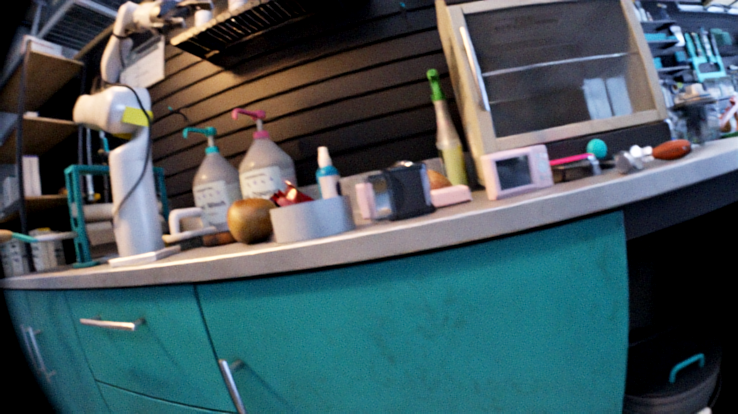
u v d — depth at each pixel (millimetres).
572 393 371
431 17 1010
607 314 365
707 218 607
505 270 385
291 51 1082
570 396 372
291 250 413
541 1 555
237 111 869
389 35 1032
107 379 511
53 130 1124
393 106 1035
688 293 702
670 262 807
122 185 529
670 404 415
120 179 529
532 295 380
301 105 1079
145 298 471
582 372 369
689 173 333
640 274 902
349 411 419
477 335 391
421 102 1022
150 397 489
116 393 508
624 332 360
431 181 621
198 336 454
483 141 580
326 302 419
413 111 1027
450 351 396
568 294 373
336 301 417
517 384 384
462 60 582
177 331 462
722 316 529
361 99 1049
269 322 432
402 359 406
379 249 396
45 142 1196
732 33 2778
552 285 376
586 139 550
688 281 704
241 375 444
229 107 1122
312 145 1076
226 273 429
